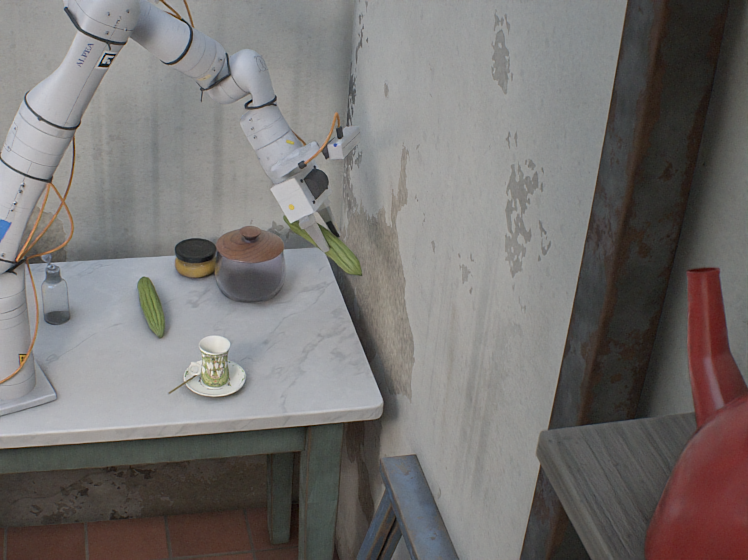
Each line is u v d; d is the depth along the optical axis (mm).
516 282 1345
